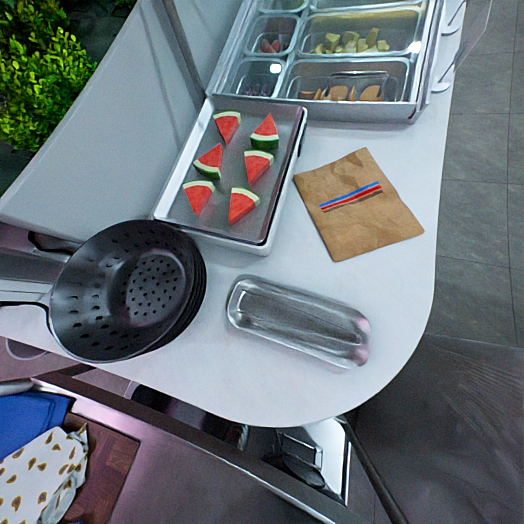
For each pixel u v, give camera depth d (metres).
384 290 0.342
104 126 0.335
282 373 0.321
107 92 0.331
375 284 0.347
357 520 0.309
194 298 0.288
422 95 0.431
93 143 0.325
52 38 0.303
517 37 1.628
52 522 0.344
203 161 0.406
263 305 0.357
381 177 0.401
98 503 0.343
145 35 0.375
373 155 0.432
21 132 0.272
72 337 0.277
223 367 0.335
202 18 0.501
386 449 0.746
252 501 0.320
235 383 0.325
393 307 0.332
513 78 1.525
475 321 1.083
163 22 0.404
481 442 0.489
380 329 0.324
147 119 0.404
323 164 0.442
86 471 0.358
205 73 0.546
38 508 0.338
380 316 0.330
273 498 0.318
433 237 0.361
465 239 1.218
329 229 0.378
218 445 0.350
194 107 0.529
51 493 0.342
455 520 0.499
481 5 1.775
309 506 0.301
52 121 0.303
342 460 0.577
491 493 0.453
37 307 0.414
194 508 0.327
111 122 0.343
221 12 0.566
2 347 1.360
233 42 0.569
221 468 0.336
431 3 0.513
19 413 0.390
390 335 0.320
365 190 0.399
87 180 0.327
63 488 0.345
